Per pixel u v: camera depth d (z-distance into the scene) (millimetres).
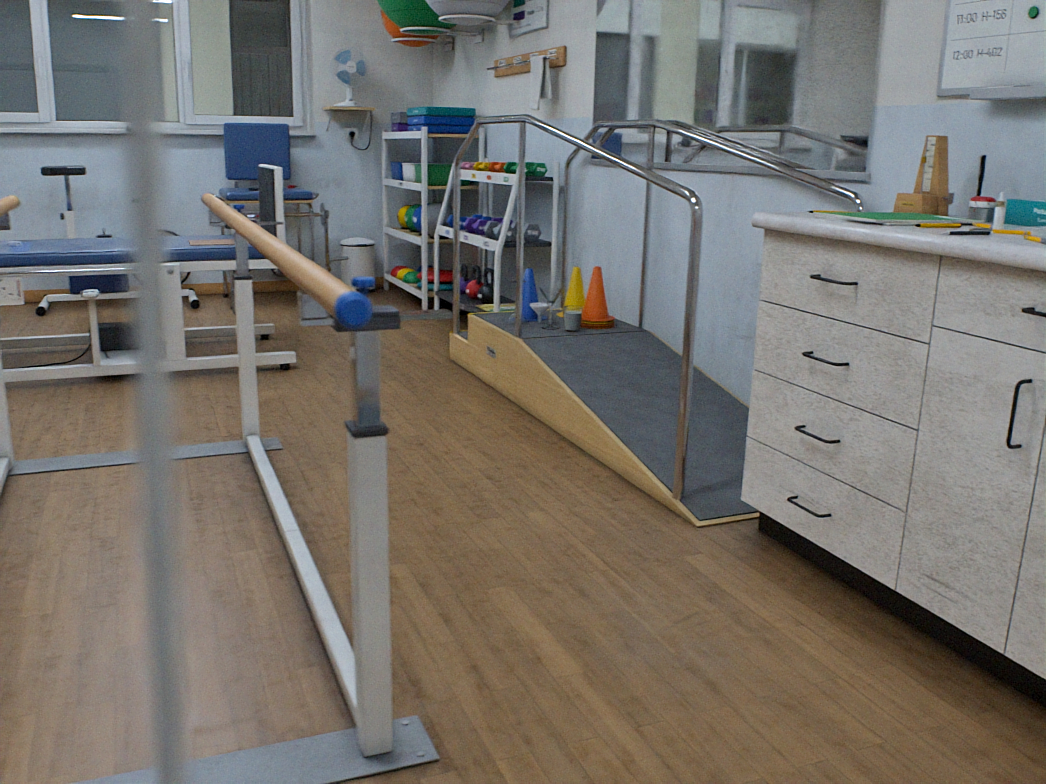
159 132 162
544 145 5063
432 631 2074
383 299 6482
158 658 184
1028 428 1725
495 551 2493
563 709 1793
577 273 4340
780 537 2574
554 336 3922
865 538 2160
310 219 6020
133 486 2895
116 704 1767
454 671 1916
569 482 3018
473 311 5180
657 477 2905
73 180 6061
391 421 3640
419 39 6148
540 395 3671
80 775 1562
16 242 4181
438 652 1988
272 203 4370
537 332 3989
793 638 2071
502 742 1688
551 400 3574
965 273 1834
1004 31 2328
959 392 1872
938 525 1950
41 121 5959
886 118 2754
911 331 1980
